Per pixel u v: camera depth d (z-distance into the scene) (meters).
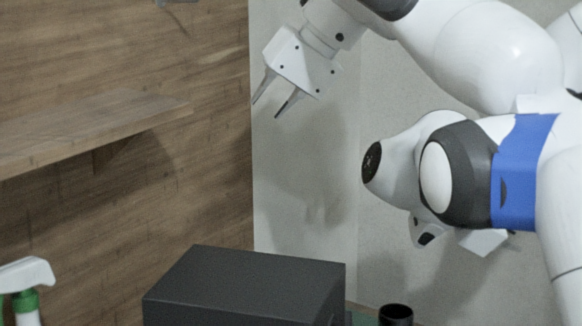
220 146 1.574
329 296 1.071
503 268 1.893
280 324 1.015
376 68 1.939
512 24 0.864
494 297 1.926
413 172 1.357
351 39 1.245
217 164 1.577
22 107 1.206
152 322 1.068
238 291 1.073
